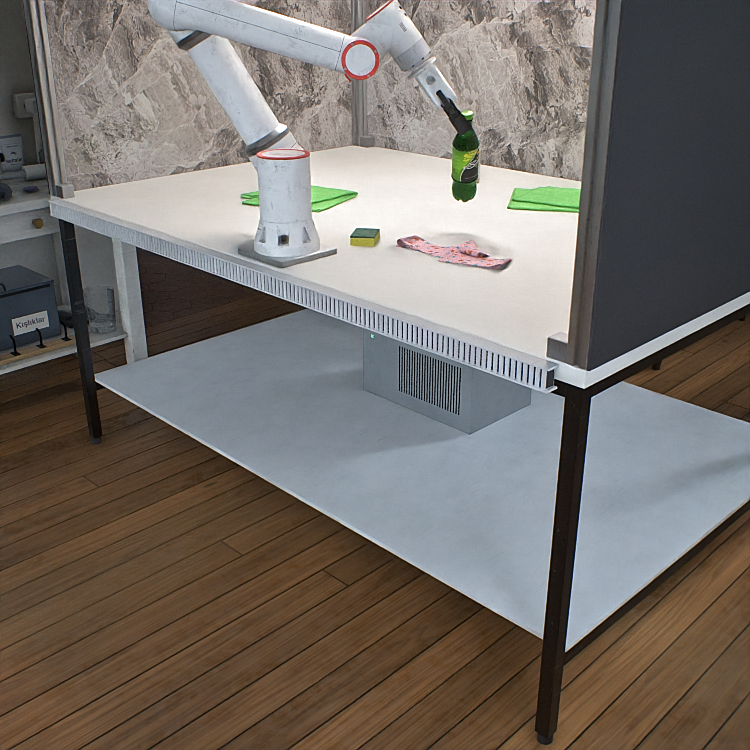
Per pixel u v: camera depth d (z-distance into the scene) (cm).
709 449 243.3
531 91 283.8
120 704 188.9
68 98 260.5
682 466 234.9
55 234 346.0
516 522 210.9
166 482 273.2
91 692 192.2
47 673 197.4
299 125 322.4
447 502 219.1
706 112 146.9
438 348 162.5
